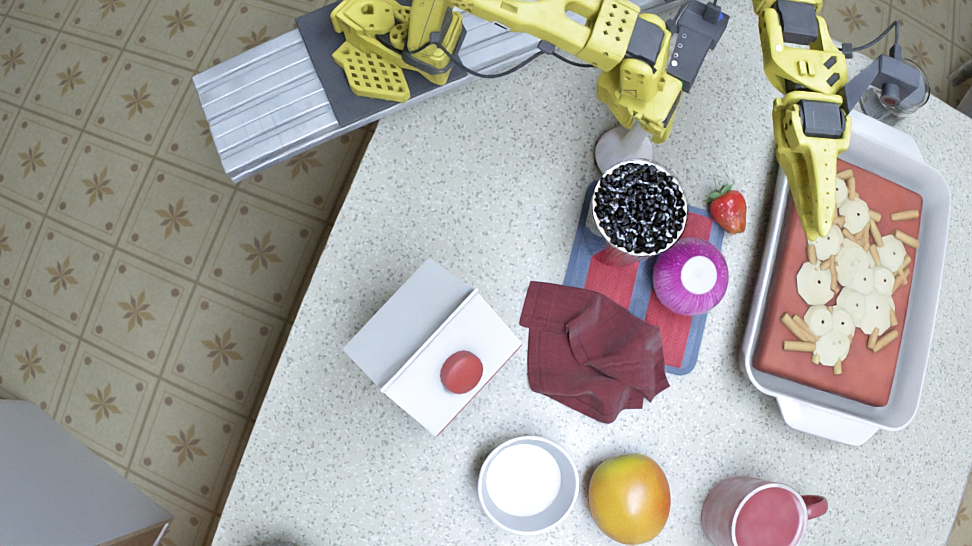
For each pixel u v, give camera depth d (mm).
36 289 1718
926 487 770
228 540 763
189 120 1776
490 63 803
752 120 828
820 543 763
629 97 638
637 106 635
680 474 775
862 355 756
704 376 789
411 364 559
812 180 508
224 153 784
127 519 1438
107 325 1707
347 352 603
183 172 1758
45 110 1782
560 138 823
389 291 799
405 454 777
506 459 771
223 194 1751
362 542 764
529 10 549
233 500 769
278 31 1808
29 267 1725
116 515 1417
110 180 1755
